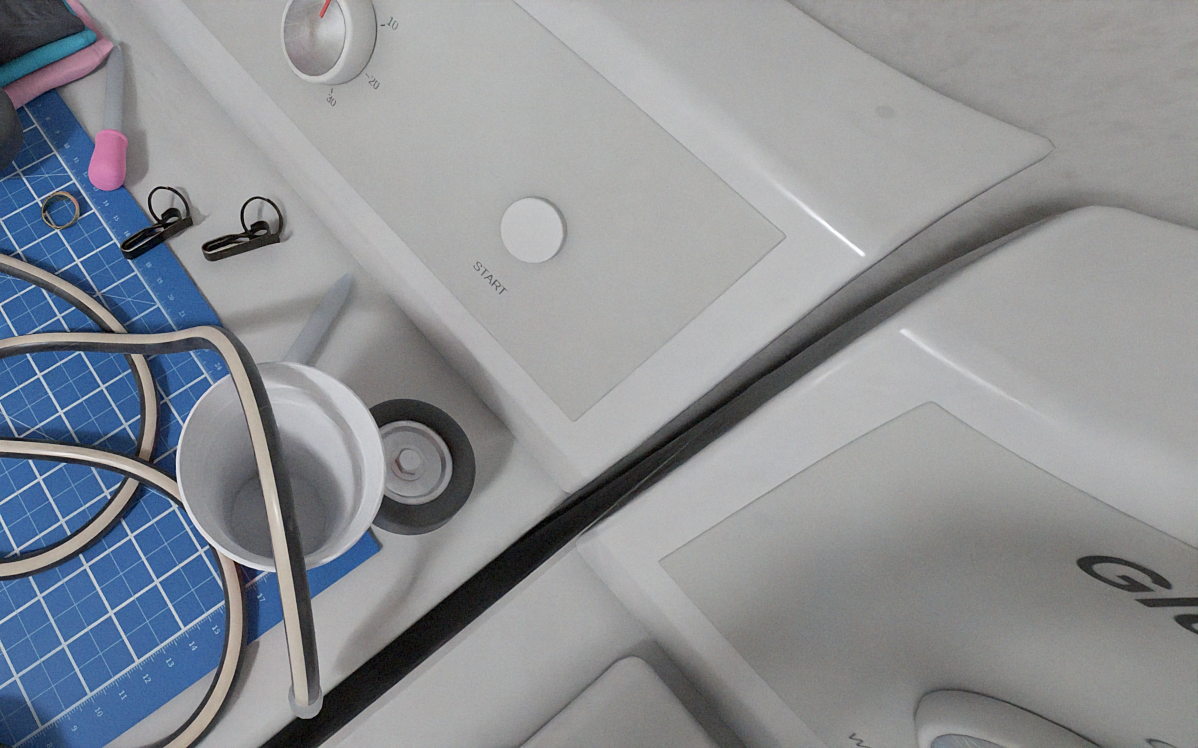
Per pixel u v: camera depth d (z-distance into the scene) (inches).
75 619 15.47
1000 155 11.58
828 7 16.14
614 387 14.31
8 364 17.80
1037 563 10.56
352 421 12.93
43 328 18.14
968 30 14.81
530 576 15.68
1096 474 10.09
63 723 14.71
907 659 11.66
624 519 14.24
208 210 19.46
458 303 16.27
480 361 16.24
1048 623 10.71
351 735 14.53
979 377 10.35
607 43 13.01
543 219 14.32
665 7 13.07
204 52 19.94
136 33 21.98
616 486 21.09
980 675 11.25
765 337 12.35
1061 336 10.43
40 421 17.20
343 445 13.61
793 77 12.36
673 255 13.02
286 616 11.35
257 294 18.42
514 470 16.45
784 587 12.47
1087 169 14.92
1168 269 10.77
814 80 12.32
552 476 16.29
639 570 14.24
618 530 14.36
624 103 13.01
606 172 13.49
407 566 15.74
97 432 17.04
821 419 11.57
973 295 10.70
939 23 15.01
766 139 11.89
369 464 12.60
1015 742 10.74
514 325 15.44
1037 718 11.01
